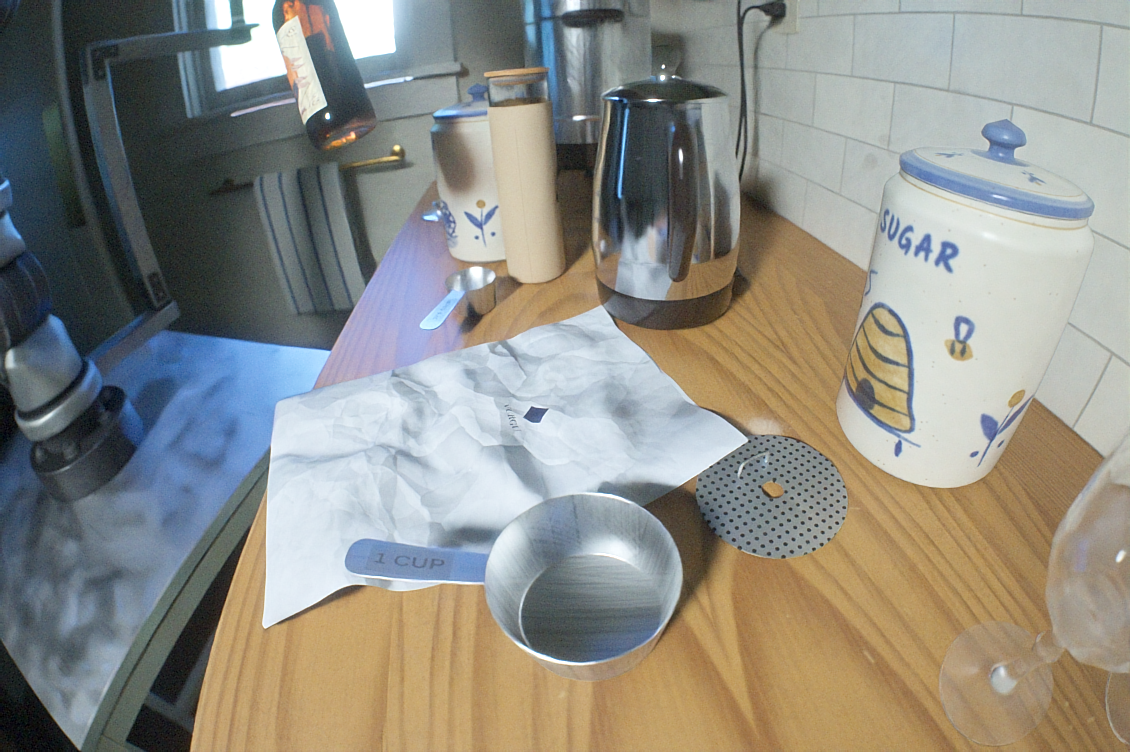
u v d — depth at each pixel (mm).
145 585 204
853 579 195
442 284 532
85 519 231
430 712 141
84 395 281
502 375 357
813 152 595
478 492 261
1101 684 86
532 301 488
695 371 372
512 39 948
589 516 216
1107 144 206
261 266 1020
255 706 119
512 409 327
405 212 1059
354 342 420
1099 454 220
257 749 99
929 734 109
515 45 955
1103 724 65
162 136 810
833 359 373
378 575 163
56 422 239
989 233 174
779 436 293
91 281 731
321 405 318
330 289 1007
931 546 202
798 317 438
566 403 335
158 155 825
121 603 178
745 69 741
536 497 255
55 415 239
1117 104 191
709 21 842
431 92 943
